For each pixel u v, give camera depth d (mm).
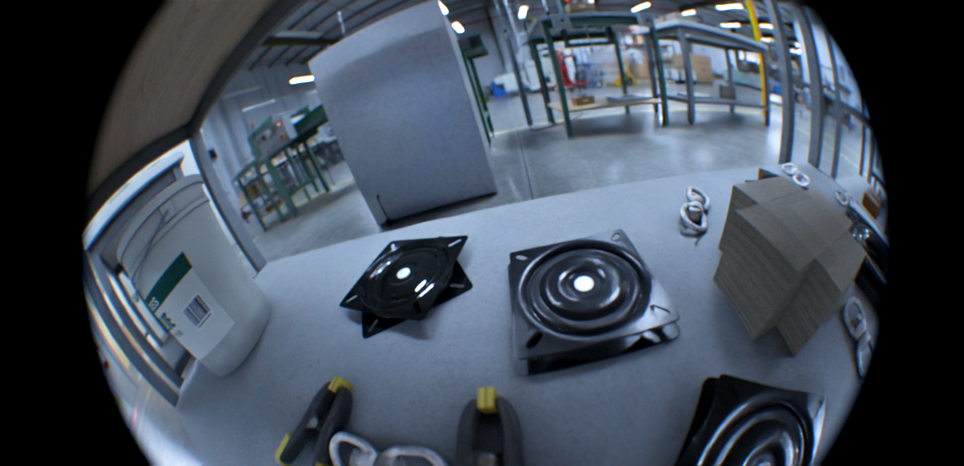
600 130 1588
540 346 215
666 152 1023
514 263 323
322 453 152
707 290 214
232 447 139
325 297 421
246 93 6766
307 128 1915
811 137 229
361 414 211
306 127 1825
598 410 167
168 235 174
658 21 1112
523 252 336
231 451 132
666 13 10894
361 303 343
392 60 739
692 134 1180
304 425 179
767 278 125
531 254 328
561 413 176
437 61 756
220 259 303
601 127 1657
